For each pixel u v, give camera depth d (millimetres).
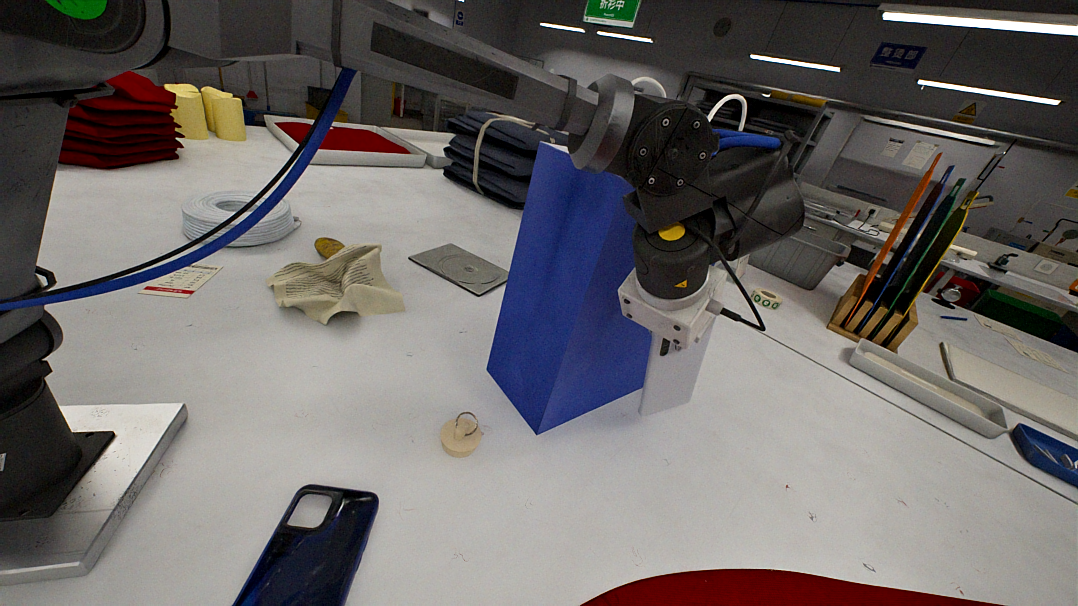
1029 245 4168
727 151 270
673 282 283
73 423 355
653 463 492
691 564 391
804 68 5569
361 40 182
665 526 421
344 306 568
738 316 307
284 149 1263
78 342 452
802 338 917
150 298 541
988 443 708
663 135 220
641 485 459
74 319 480
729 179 248
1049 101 3844
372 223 924
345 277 647
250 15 163
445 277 778
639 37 6557
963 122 4635
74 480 313
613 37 7476
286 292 612
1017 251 2829
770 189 256
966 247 3000
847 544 453
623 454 493
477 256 882
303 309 582
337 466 395
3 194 200
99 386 411
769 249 1274
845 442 616
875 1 4944
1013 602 437
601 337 445
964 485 592
